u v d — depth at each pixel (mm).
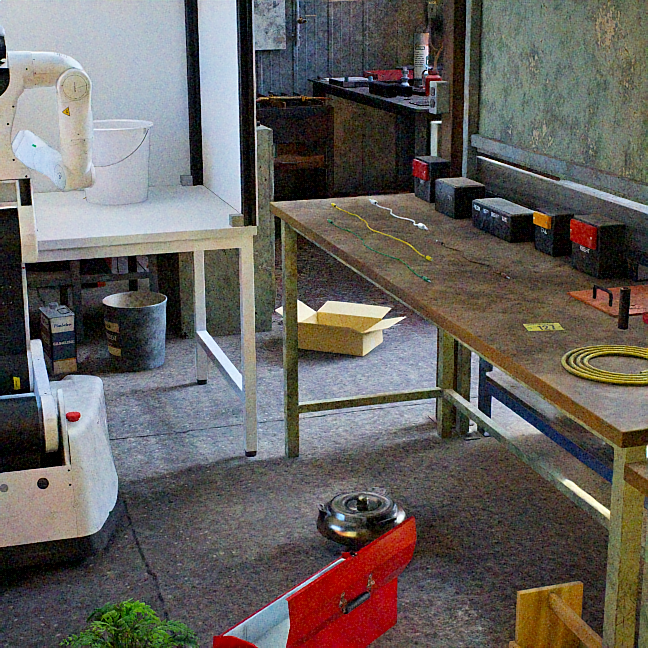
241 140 3854
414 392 4220
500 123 3882
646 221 3174
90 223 3982
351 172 8002
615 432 2015
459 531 3592
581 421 2122
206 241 3905
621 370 2295
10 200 3438
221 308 5477
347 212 3766
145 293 5188
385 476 3982
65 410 3484
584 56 3356
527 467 4047
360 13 7745
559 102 3510
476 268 3072
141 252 3853
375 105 6643
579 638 2884
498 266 3091
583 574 3335
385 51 7858
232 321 5508
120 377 4959
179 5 4505
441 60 7989
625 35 3153
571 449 3725
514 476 3976
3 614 3147
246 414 4101
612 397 2152
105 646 2742
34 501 3277
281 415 4529
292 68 7704
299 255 7030
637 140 3143
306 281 6450
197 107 4582
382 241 3379
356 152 7977
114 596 3233
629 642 2152
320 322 5502
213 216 4082
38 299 6132
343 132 7915
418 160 3954
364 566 2816
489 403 4349
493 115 3925
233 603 3194
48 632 3060
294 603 2609
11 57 3348
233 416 4521
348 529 3387
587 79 3352
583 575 3329
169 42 4529
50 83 3400
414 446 4229
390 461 4102
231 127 4144
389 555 2898
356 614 2922
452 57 4052
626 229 3269
